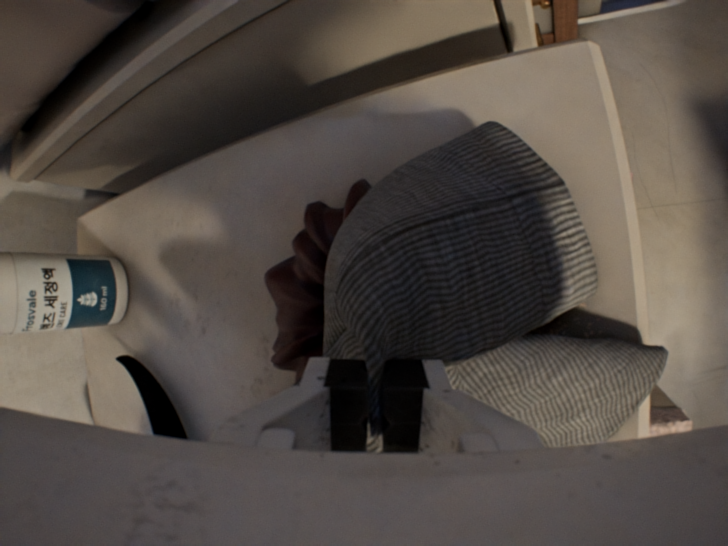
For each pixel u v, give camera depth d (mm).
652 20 669
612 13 705
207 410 214
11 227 277
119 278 243
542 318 110
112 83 167
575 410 112
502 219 104
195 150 278
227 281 204
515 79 137
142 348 244
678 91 657
